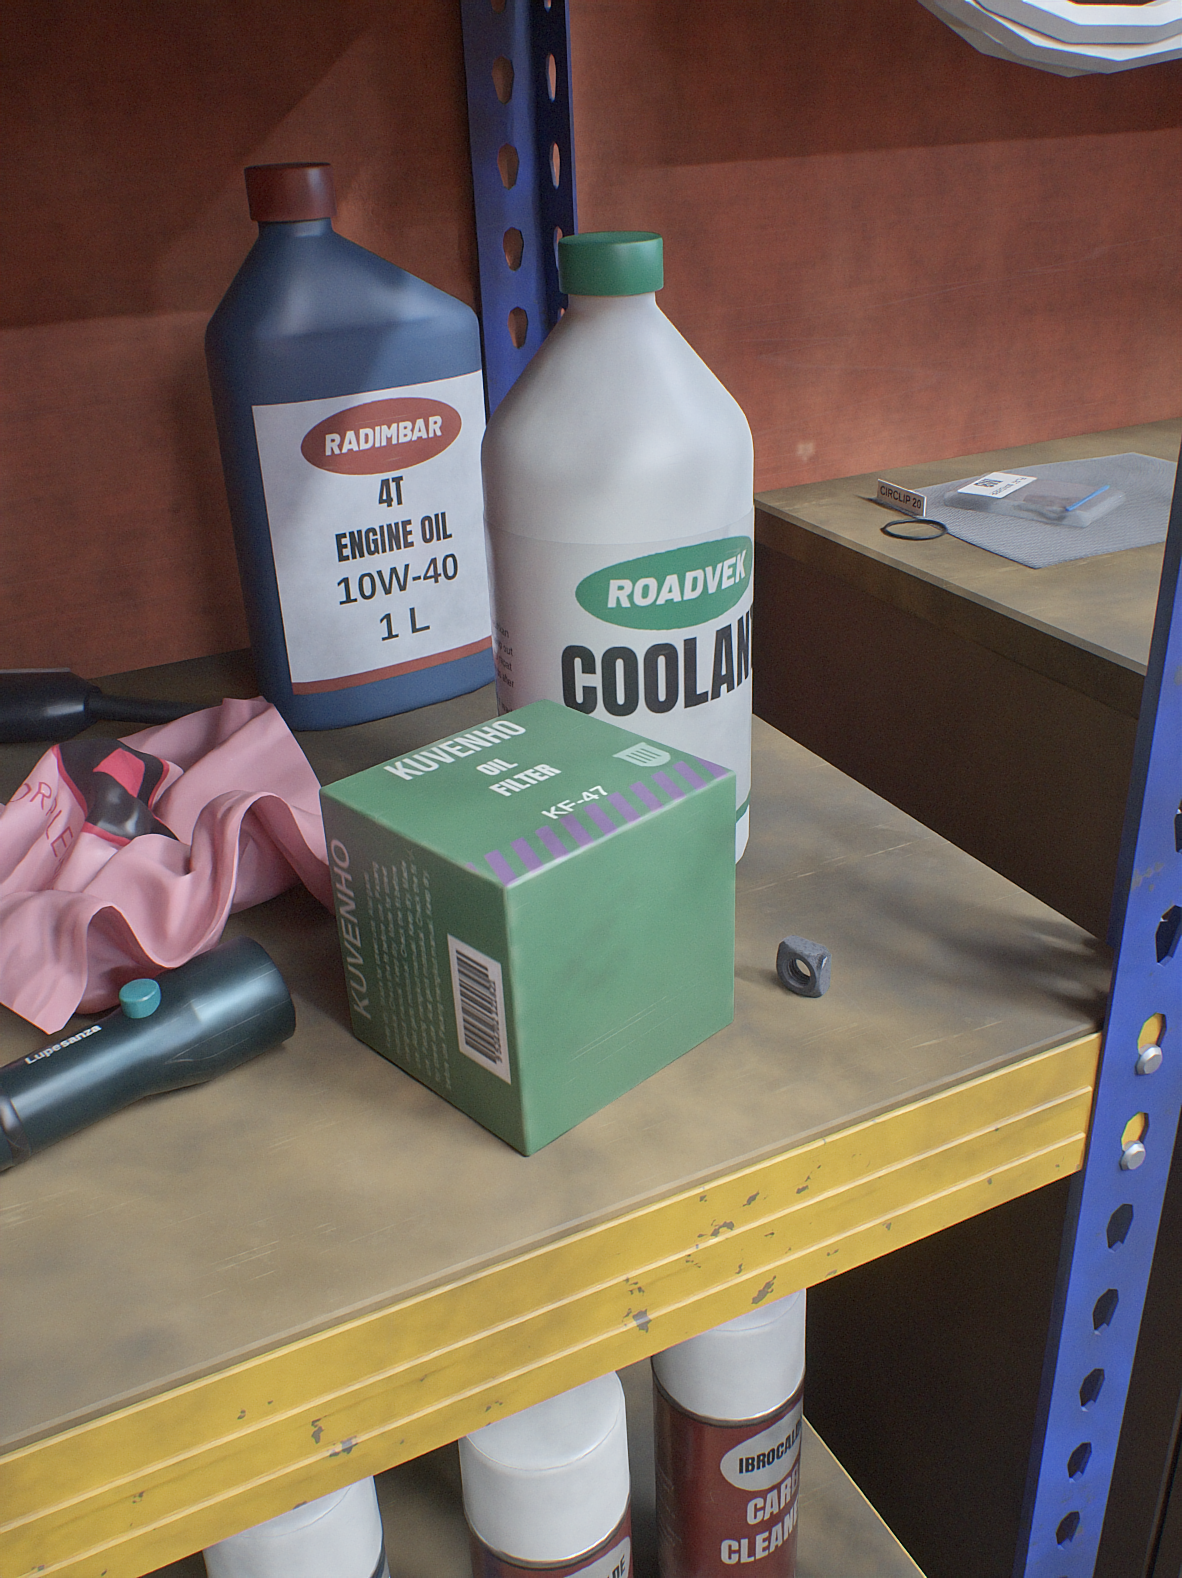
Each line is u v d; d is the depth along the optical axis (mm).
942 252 849
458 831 373
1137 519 775
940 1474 928
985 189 845
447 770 405
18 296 641
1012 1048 421
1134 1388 727
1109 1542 778
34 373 657
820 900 498
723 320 802
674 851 389
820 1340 1042
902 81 793
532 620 459
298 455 582
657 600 447
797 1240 404
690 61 736
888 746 789
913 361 870
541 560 447
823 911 491
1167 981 431
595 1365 386
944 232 844
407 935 390
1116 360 942
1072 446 921
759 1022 437
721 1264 393
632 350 434
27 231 633
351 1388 347
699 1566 622
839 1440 1052
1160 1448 719
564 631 454
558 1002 374
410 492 613
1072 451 910
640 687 459
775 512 820
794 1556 644
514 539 451
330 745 627
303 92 660
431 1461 756
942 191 833
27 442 667
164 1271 355
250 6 637
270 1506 353
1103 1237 472
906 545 751
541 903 357
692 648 458
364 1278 350
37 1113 379
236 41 640
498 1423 520
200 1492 340
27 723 621
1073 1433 516
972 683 711
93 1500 325
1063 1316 481
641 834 377
